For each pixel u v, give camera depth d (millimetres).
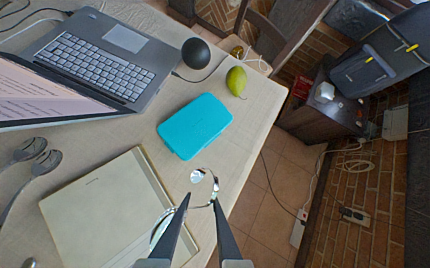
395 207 678
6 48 328
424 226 500
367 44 706
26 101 177
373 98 1131
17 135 279
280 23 976
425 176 565
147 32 413
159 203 270
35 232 241
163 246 81
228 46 848
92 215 247
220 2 1191
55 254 237
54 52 331
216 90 394
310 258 894
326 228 909
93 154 292
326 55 1008
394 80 696
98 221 246
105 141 304
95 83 327
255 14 766
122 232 247
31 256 229
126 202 262
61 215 240
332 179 1071
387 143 866
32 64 302
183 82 383
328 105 863
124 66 353
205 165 326
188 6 1274
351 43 915
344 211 812
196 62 351
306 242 963
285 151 1205
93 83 326
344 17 802
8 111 149
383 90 1048
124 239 245
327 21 855
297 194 1107
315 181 1168
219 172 326
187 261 258
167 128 303
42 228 244
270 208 1038
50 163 273
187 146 299
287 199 1081
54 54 331
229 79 355
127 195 265
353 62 752
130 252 241
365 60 708
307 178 1164
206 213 295
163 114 345
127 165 281
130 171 278
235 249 86
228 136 358
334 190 1003
